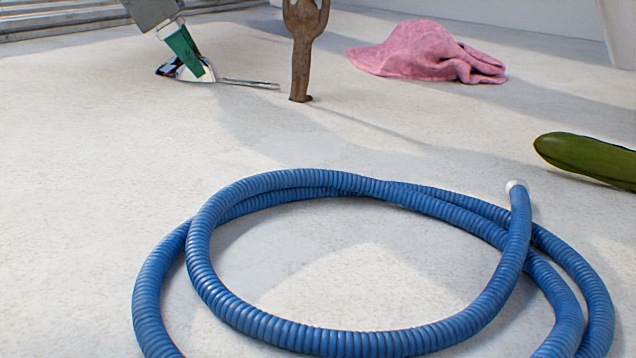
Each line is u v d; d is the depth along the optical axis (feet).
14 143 1.620
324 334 0.915
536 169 1.821
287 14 2.179
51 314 0.967
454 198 1.464
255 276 1.127
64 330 0.934
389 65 2.797
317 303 1.065
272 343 0.930
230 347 0.934
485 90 2.738
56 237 1.189
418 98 2.486
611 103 2.736
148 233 1.239
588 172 1.717
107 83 2.252
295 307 1.048
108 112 1.938
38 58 2.504
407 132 2.042
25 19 2.770
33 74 2.270
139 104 2.048
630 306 1.154
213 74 2.401
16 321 0.943
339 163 1.711
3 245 1.144
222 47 3.076
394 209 1.460
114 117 1.897
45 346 0.897
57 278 1.061
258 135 1.869
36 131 1.719
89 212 1.299
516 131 2.176
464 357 0.965
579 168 1.721
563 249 1.258
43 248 1.147
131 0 2.175
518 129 2.203
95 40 2.941
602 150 1.692
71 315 0.970
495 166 1.812
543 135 1.769
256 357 0.918
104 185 1.431
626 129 2.345
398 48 2.889
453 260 1.255
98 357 0.886
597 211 1.567
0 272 1.061
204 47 3.033
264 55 2.991
